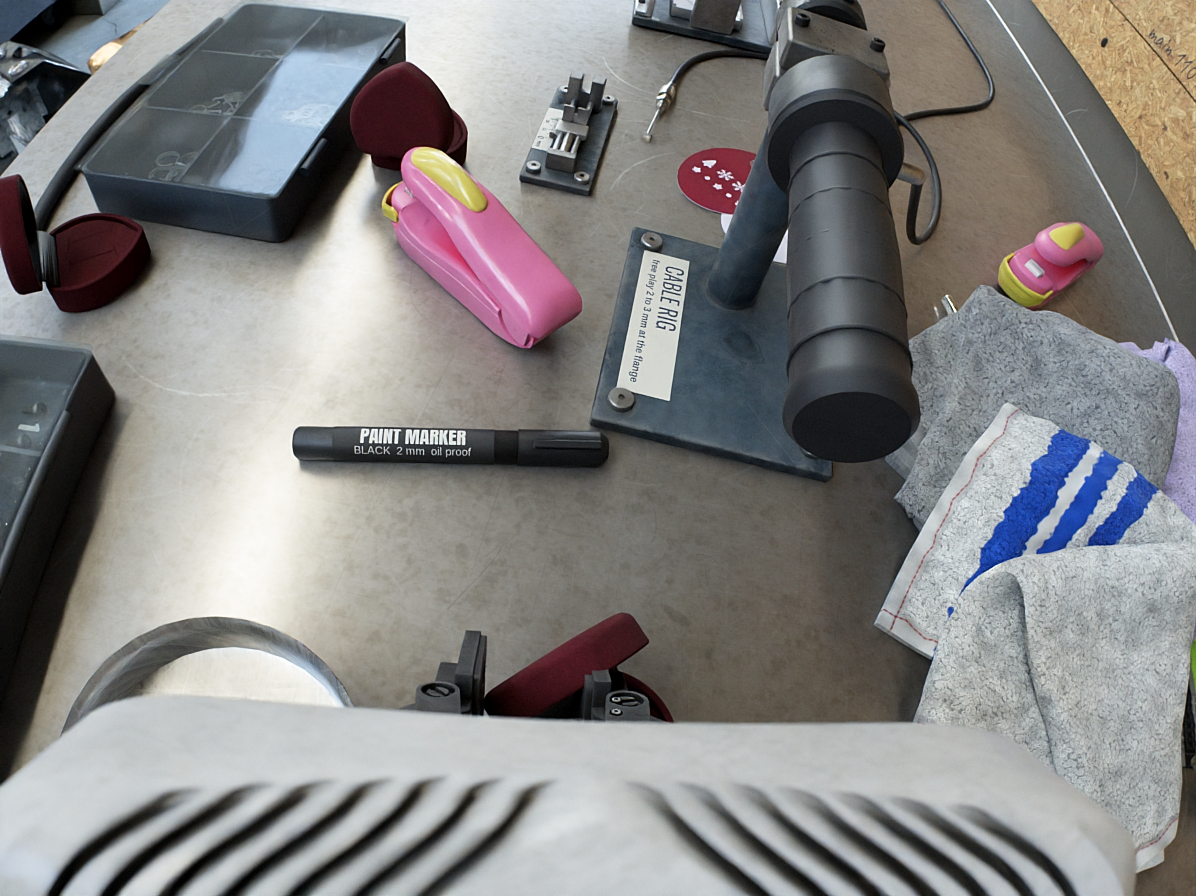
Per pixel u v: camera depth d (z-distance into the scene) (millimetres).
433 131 377
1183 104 470
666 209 442
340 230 387
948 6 768
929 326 432
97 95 423
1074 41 619
